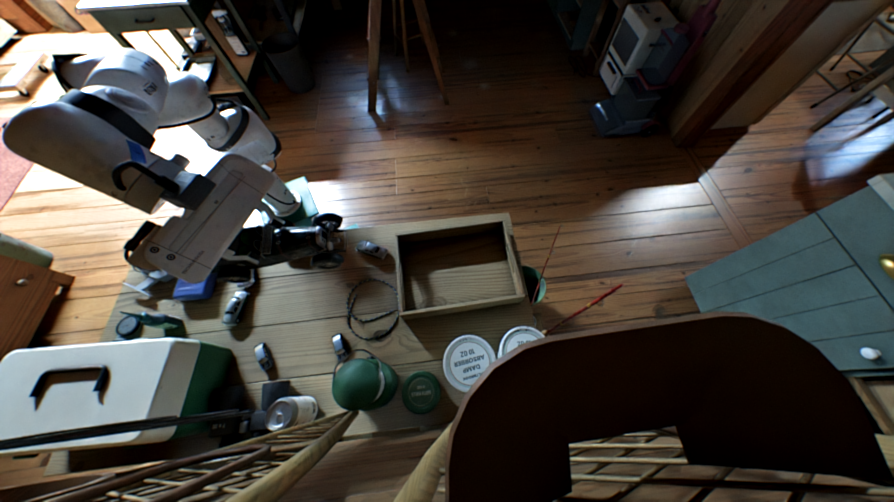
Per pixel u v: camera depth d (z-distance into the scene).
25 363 0.589
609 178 1.964
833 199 1.875
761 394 0.118
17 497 0.372
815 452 0.111
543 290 1.366
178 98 0.630
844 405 0.107
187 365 0.628
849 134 2.131
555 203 1.876
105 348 0.601
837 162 2.013
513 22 2.831
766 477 0.188
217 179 0.419
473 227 0.880
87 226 1.823
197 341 0.664
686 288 1.615
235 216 0.434
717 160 2.029
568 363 0.112
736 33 1.619
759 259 1.177
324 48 2.659
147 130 0.400
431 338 0.780
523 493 0.114
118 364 0.587
